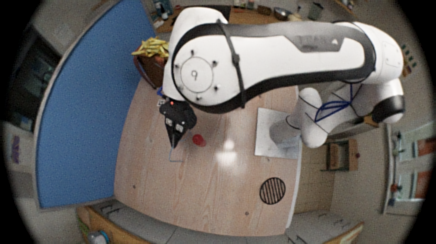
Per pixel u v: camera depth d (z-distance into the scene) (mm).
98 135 535
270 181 667
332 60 70
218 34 84
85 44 287
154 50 443
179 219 620
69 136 314
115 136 696
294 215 1132
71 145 327
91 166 467
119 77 641
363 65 58
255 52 85
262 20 938
